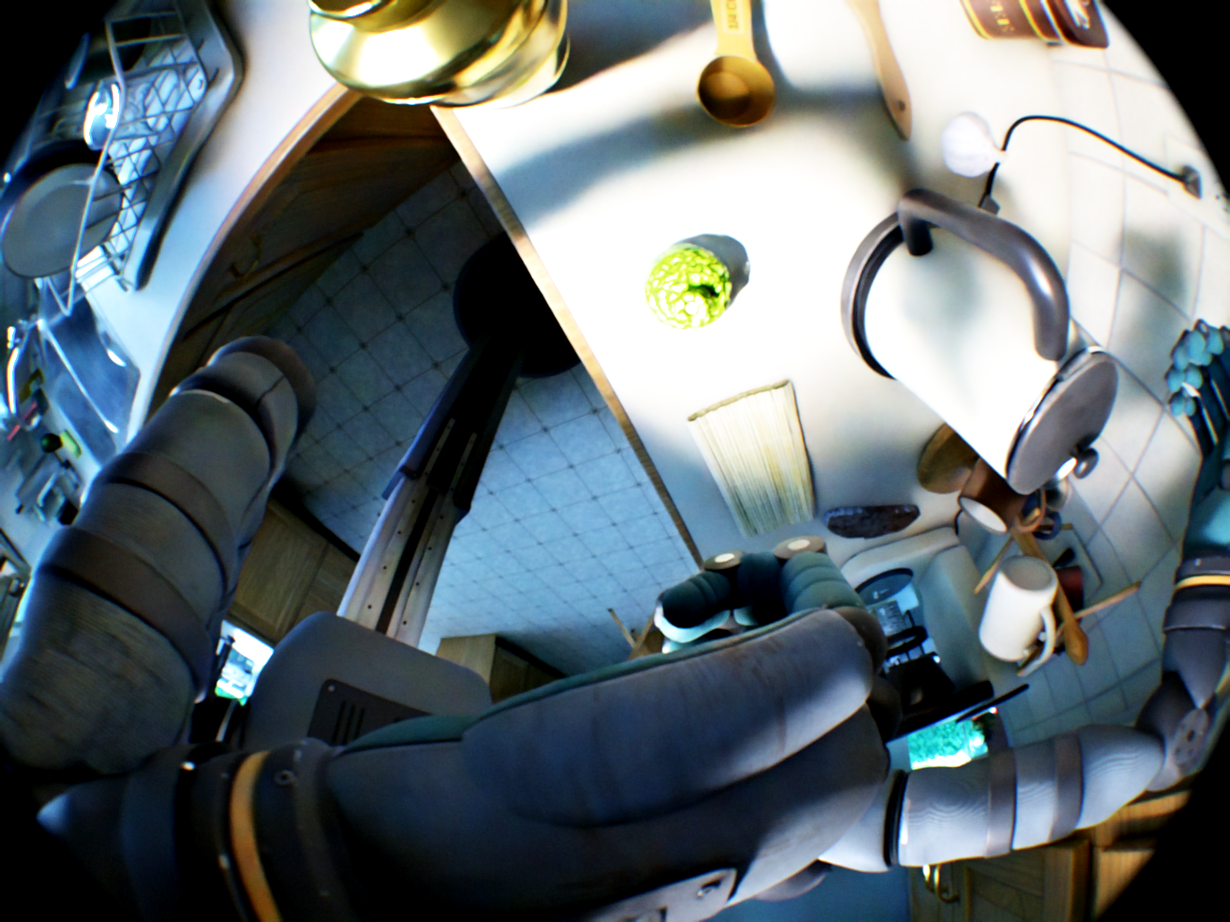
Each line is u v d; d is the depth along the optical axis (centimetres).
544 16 8.6
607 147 24.2
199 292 30.0
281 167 22.8
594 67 19.7
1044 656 20.5
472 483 66.4
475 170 25.2
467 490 64.7
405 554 50.3
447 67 8.5
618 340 35.8
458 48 8.0
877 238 25.3
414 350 134.9
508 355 96.0
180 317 30.5
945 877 20.3
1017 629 24.1
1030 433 14.3
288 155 21.8
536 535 210.5
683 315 26.5
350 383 144.4
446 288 118.9
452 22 7.1
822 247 28.3
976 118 14.6
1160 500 13.7
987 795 8.3
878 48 14.6
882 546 57.7
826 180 24.3
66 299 25.7
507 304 101.9
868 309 28.3
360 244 105.7
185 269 26.4
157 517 6.0
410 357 136.9
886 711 5.1
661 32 17.5
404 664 28.0
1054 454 14.5
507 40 8.4
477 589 258.4
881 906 84.5
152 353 33.3
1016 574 26.2
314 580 192.0
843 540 57.2
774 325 33.9
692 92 20.8
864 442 43.1
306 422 19.4
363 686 24.5
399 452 171.0
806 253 28.9
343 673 24.0
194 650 5.9
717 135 23.0
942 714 35.5
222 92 14.1
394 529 51.3
